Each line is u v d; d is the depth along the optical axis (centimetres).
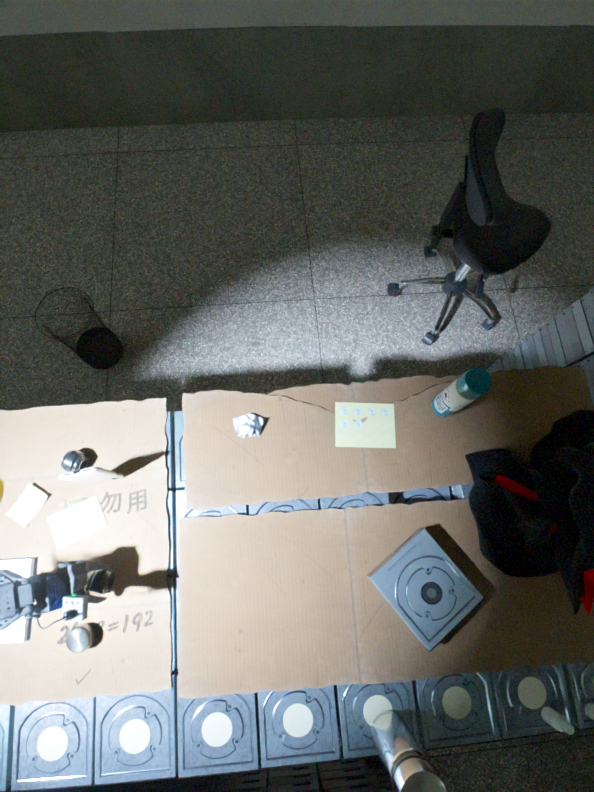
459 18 197.6
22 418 91.2
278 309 208.5
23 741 75.5
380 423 92.5
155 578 83.1
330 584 83.2
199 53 203.9
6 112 223.7
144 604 81.8
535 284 217.0
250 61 209.5
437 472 90.0
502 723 78.3
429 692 79.6
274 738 76.8
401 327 207.8
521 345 155.0
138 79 213.4
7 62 199.8
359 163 235.1
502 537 84.6
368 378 200.0
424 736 77.4
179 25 191.9
